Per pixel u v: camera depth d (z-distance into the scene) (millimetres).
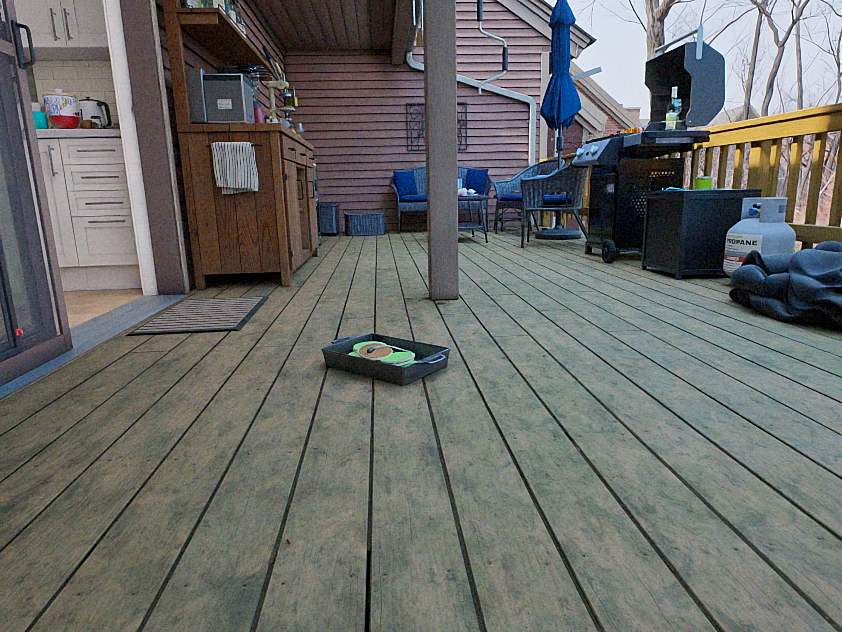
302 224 4218
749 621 700
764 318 2241
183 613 737
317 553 852
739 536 872
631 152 3744
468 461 1128
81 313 2658
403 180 7179
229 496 1019
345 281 3418
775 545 846
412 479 1064
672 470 1078
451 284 2748
